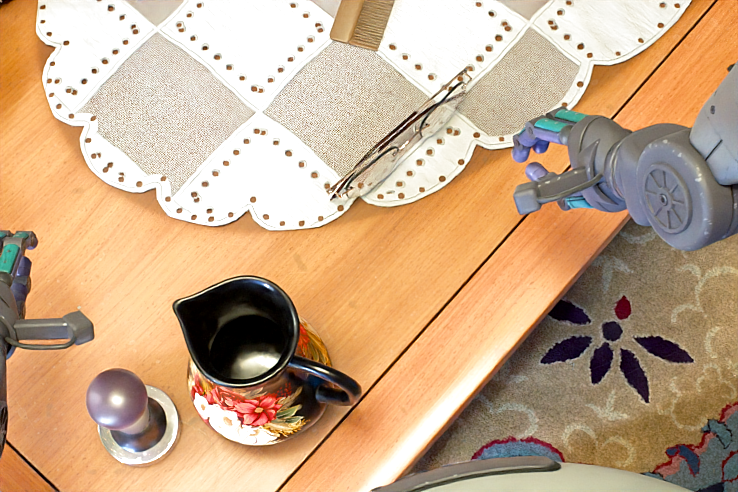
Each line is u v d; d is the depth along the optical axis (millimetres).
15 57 1105
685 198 703
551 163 1064
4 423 786
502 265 1037
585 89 1080
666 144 710
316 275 1039
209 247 1048
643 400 1514
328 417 1003
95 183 1067
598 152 796
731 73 664
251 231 1051
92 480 991
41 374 1018
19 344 837
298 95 1087
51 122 1085
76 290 1039
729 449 1493
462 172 1063
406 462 990
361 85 1087
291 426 946
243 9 1109
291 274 1039
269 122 1077
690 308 1547
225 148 1071
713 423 1503
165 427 989
